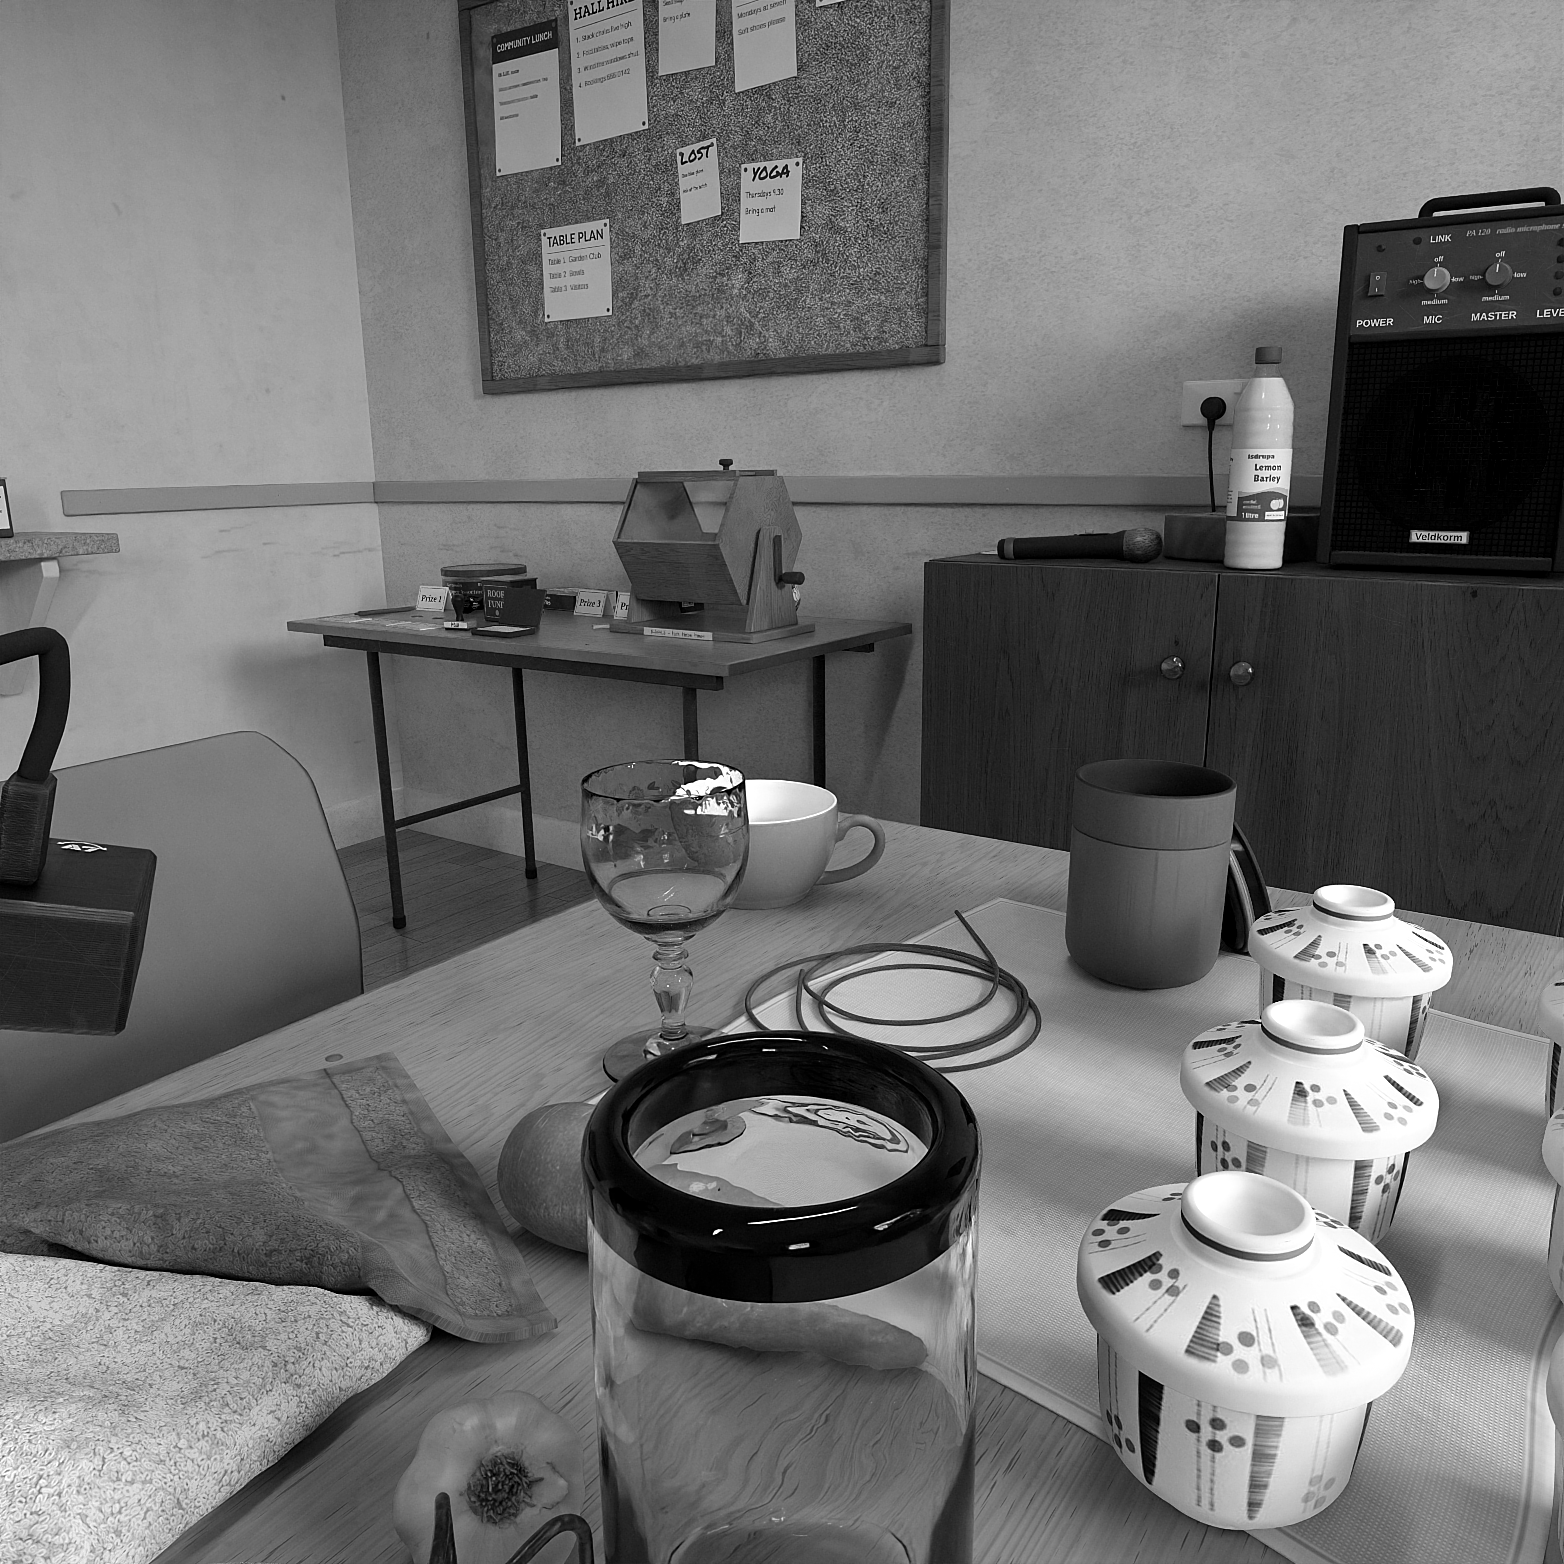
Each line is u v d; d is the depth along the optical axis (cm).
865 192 226.6
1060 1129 52.0
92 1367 34.3
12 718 260.4
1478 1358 37.9
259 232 291.1
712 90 240.5
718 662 193.8
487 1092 56.1
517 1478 30.4
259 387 297.0
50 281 254.2
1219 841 63.1
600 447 279.6
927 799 194.8
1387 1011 51.5
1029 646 179.0
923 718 192.0
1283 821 163.2
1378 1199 40.3
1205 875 63.1
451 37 278.6
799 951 72.0
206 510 290.3
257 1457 33.2
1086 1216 45.9
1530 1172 47.9
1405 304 151.0
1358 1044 41.1
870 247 228.5
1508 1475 33.4
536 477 293.4
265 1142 50.4
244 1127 51.2
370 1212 44.0
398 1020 63.6
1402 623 149.5
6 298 247.7
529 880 305.4
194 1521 31.7
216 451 290.2
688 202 249.5
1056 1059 58.1
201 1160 48.3
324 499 314.3
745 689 270.7
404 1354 37.8
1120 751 174.4
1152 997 64.7
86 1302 36.7
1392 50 175.0
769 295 243.5
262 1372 34.6
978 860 88.2
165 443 279.7
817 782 247.9
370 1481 34.2
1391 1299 30.6
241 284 289.3
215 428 289.2
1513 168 169.9
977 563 181.7
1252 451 158.5
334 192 305.9
